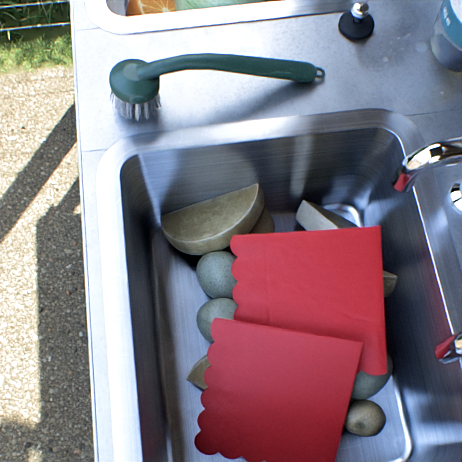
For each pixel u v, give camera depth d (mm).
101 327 491
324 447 576
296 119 555
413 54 582
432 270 510
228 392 567
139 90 521
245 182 618
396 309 603
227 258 607
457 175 536
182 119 559
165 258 670
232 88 570
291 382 557
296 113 560
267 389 562
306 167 605
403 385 606
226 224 605
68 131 1623
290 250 561
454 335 407
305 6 601
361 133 560
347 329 559
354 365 546
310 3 602
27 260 1496
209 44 588
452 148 432
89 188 535
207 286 611
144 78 522
